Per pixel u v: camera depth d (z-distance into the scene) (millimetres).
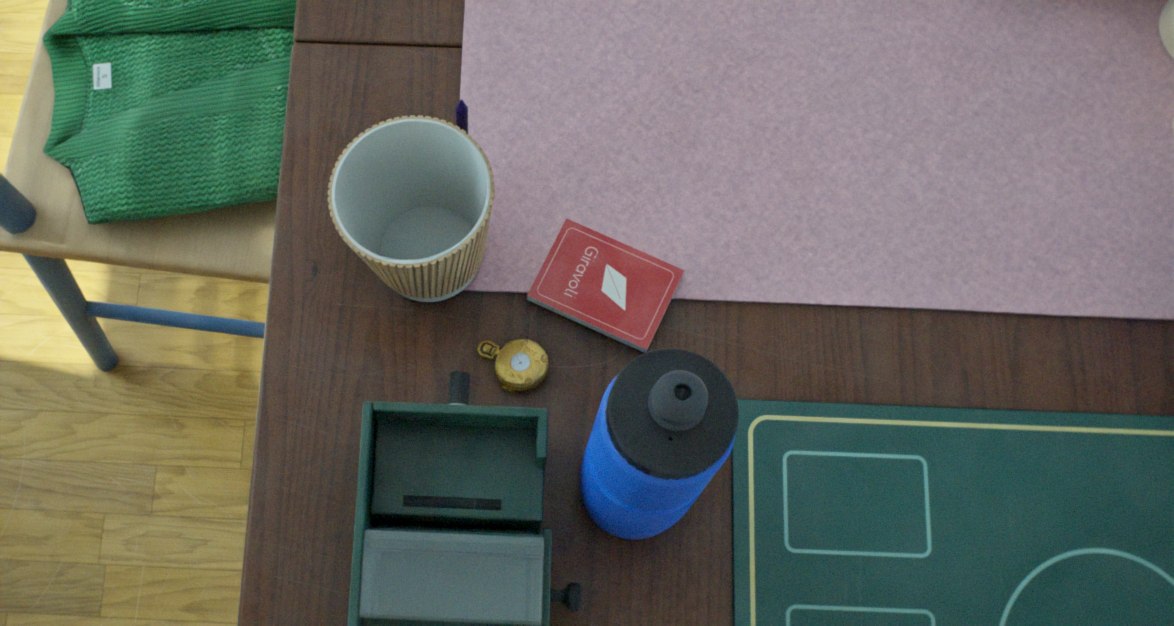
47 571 1690
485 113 1053
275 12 1344
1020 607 936
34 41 1915
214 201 1308
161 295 1799
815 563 946
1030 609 935
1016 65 1062
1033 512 956
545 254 1017
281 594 946
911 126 1047
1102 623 932
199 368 1768
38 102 1379
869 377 990
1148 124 1046
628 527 898
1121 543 948
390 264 899
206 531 1704
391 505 906
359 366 995
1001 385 987
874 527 954
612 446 781
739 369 992
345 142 1049
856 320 1003
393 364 995
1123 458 967
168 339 1780
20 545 1700
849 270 1011
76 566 1692
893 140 1043
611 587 946
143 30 1366
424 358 997
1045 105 1051
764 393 987
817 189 1031
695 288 1008
